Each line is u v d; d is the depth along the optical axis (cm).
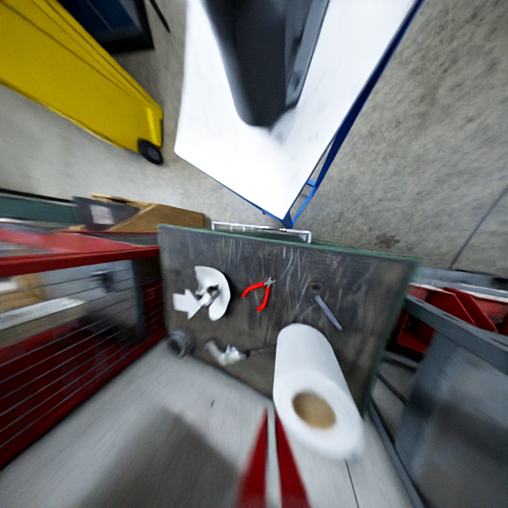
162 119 134.4
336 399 20.2
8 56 86.2
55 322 50.2
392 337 53.0
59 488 30.8
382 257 23.3
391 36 18.9
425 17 78.1
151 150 135.1
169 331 49.7
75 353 49.6
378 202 93.5
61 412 36.7
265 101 21.4
